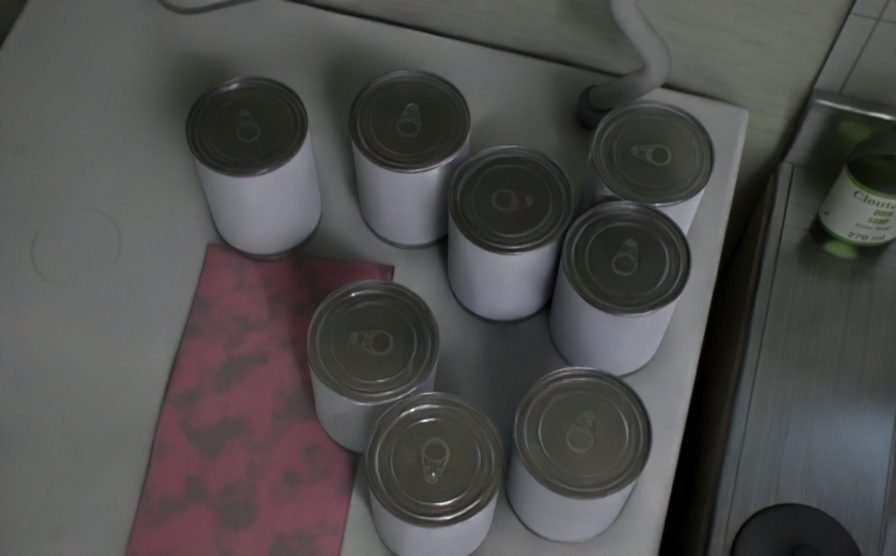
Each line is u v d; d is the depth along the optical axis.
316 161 0.881
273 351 0.810
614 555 0.749
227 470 0.772
